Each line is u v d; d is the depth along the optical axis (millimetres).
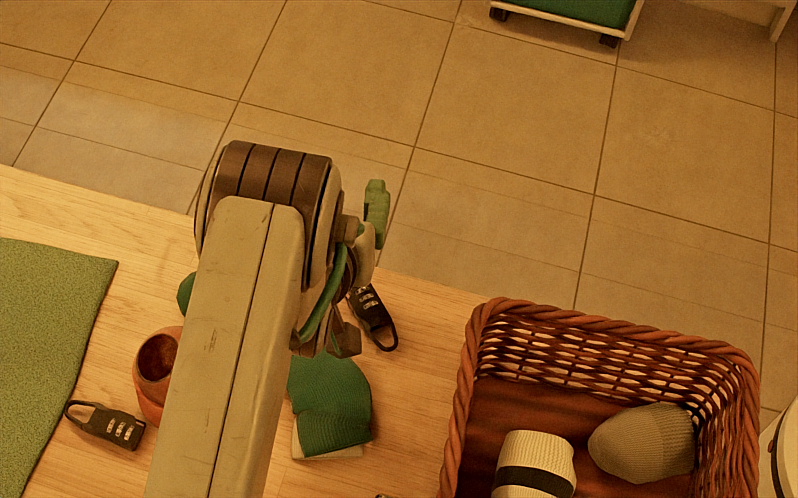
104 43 2361
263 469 477
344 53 2402
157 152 2202
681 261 2164
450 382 965
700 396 978
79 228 1021
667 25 2556
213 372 454
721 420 903
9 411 904
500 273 2109
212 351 457
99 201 1041
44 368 930
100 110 2251
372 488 902
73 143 2196
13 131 2202
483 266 2115
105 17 2407
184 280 982
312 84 2342
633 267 2145
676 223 2218
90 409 918
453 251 2128
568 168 2274
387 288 1014
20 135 2197
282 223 477
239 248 473
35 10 2404
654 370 921
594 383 977
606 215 2212
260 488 479
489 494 900
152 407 881
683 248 2183
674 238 2195
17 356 935
